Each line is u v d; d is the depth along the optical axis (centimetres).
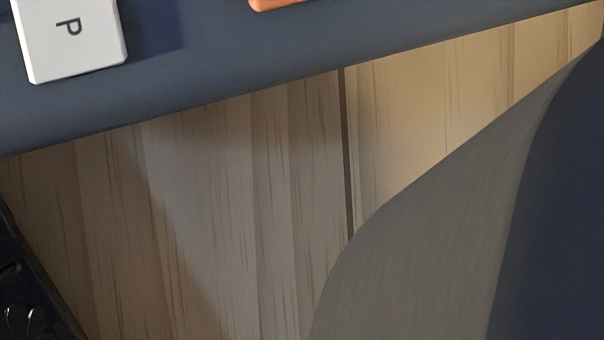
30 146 20.2
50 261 26.9
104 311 27.5
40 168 26.2
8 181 26.2
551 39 27.9
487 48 27.6
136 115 20.4
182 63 20.1
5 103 19.7
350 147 27.6
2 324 25.5
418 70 27.4
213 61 20.2
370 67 27.2
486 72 27.8
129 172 26.7
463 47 27.5
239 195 27.4
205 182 27.1
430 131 27.9
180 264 27.6
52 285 26.6
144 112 20.4
